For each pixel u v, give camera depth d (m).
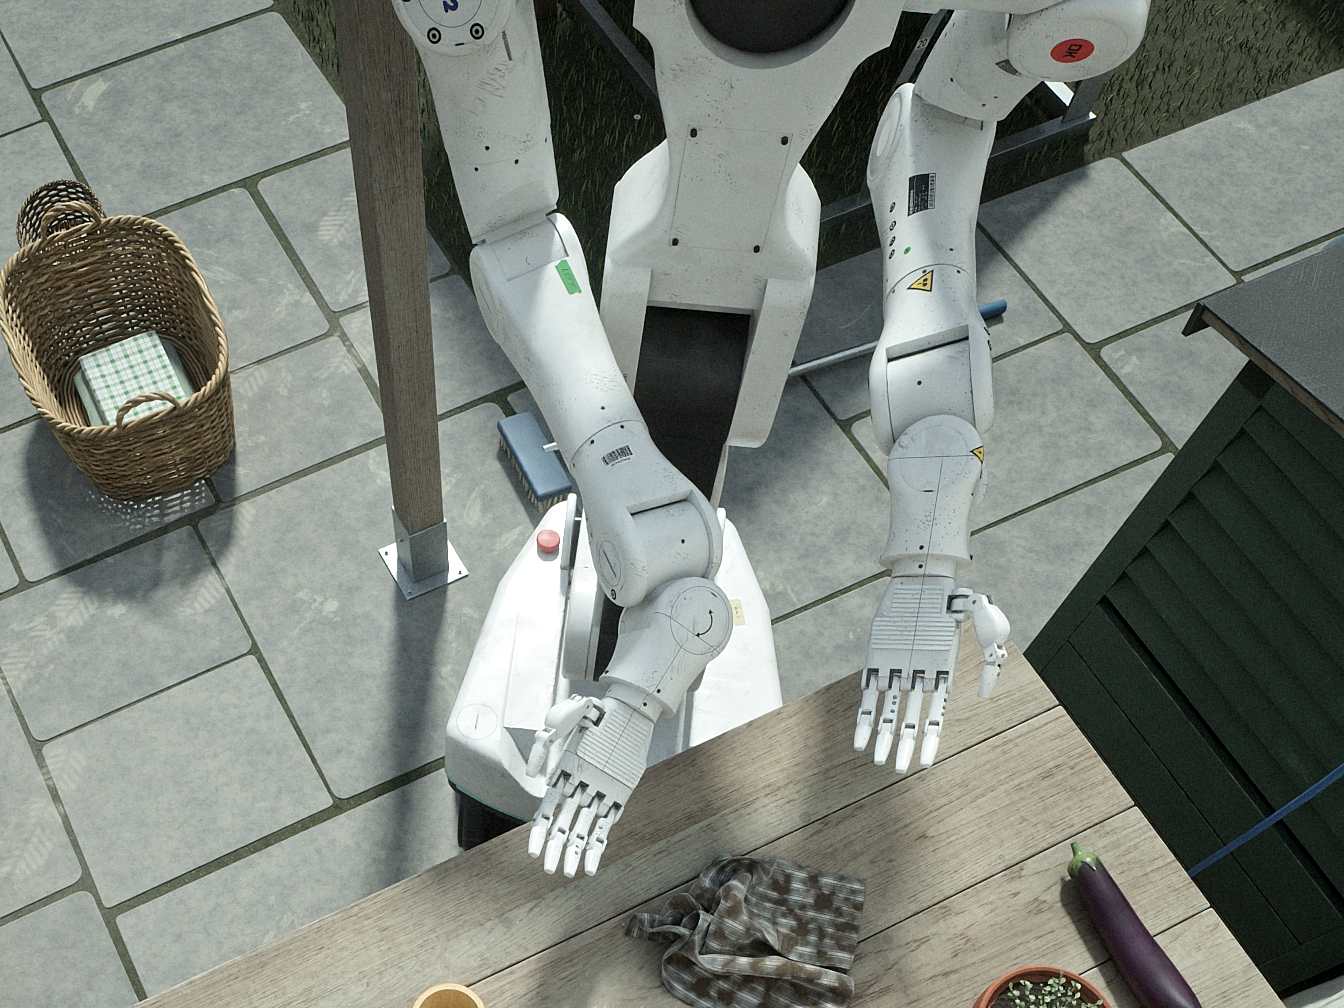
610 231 1.045
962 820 1.188
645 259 1.028
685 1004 1.134
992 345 2.444
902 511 0.960
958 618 0.976
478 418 2.403
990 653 0.951
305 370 2.448
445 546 2.216
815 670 2.212
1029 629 2.234
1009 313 2.470
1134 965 1.102
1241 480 1.307
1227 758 1.523
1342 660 1.293
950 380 0.936
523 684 1.780
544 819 1.026
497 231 1.019
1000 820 1.188
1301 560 1.301
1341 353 1.172
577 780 1.032
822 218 2.508
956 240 0.977
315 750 2.176
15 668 2.239
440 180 2.611
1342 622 1.285
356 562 2.300
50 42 2.771
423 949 1.154
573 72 2.702
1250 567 1.364
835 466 2.354
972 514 0.977
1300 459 1.237
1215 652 1.459
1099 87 2.536
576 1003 1.135
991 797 1.195
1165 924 1.151
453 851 2.110
